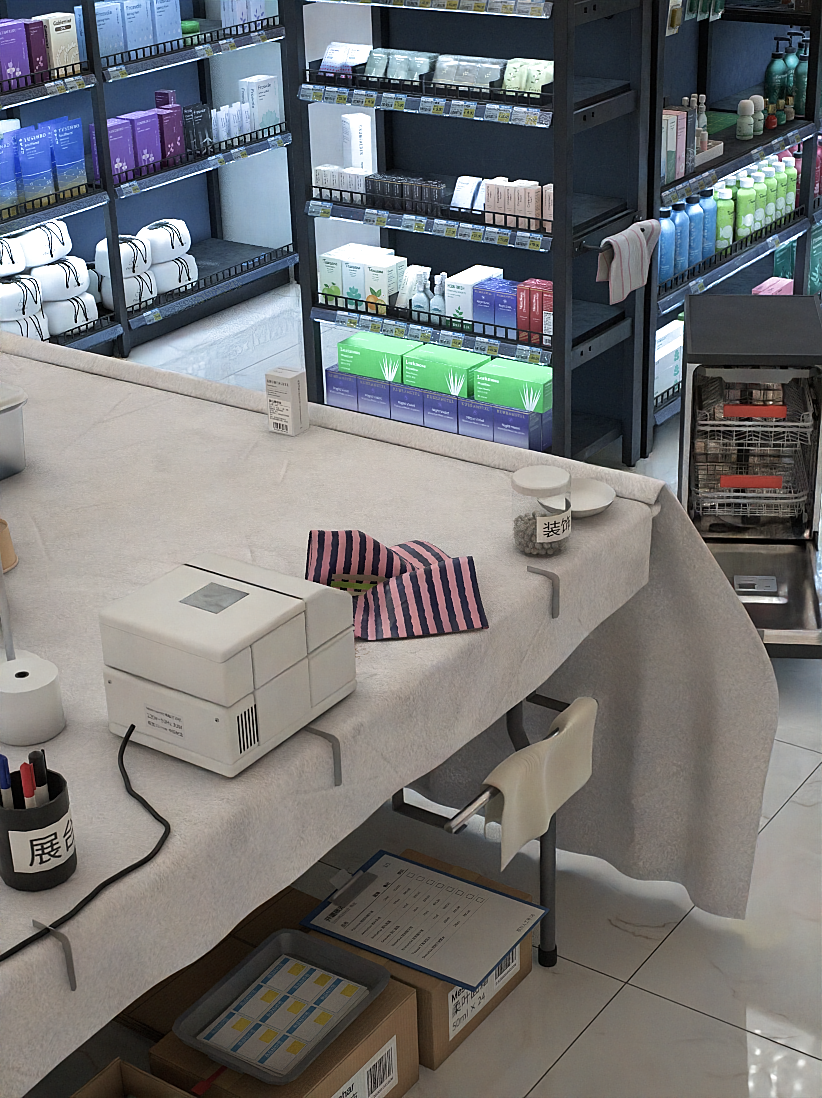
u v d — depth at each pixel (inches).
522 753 96.06
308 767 80.68
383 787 86.66
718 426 168.01
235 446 114.71
